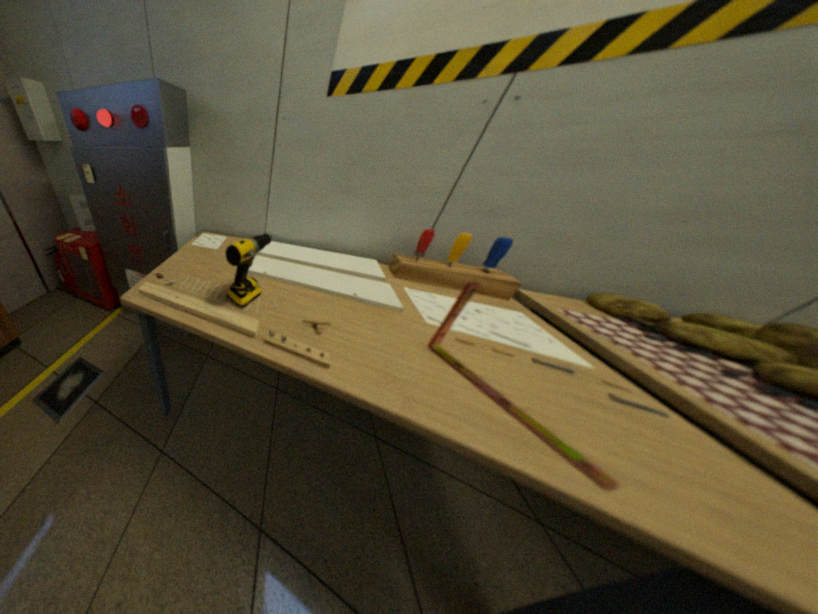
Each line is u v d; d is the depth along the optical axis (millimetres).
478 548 696
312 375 435
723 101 489
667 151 529
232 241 1029
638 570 696
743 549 289
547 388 427
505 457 336
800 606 264
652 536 290
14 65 1325
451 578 652
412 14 589
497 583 652
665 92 504
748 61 468
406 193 737
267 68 768
